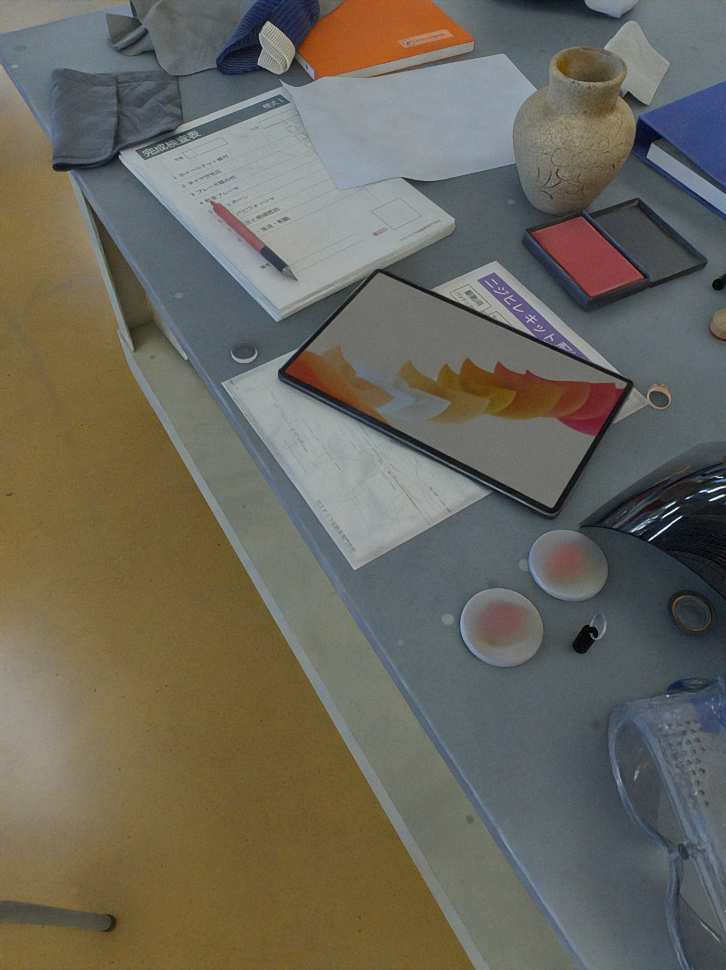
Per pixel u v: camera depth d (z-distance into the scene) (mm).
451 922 930
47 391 1588
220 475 1197
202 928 1063
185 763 1184
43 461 1490
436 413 628
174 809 1147
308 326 692
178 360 1328
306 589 1092
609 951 429
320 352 664
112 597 1335
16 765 1177
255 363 666
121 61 932
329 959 1046
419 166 825
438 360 661
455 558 564
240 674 1264
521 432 619
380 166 802
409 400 635
